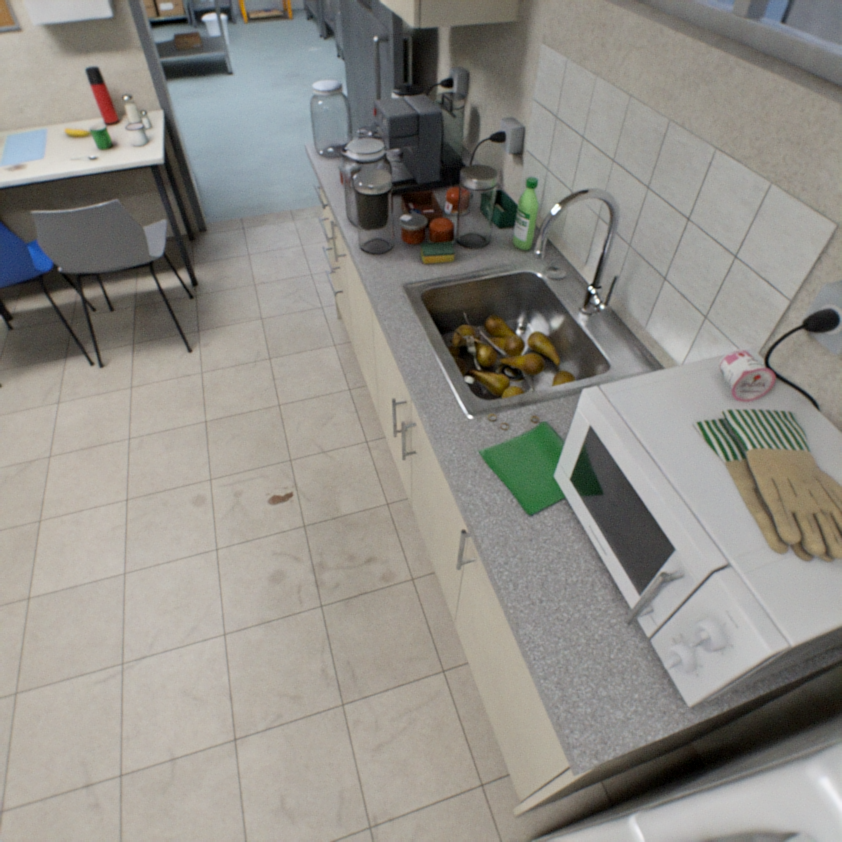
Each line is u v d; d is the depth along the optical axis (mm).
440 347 1375
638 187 1261
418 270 1604
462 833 1440
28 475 2211
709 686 751
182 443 2329
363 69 2658
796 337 964
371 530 2056
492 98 1868
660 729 807
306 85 5361
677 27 1074
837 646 886
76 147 2589
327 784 1514
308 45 6317
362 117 2912
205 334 2807
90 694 1662
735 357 885
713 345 1153
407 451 1764
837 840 310
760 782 373
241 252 3321
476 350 1571
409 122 1734
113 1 2526
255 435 2360
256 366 2648
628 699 836
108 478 2205
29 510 2100
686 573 747
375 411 2457
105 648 1756
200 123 4707
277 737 1592
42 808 1460
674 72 1084
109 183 3108
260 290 3061
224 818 1457
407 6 1526
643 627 890
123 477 2209
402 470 1952
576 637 900
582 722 814
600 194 1195
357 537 2036
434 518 1587
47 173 2402
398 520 2086
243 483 2194
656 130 1162
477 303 1635
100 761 1541
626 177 1293
